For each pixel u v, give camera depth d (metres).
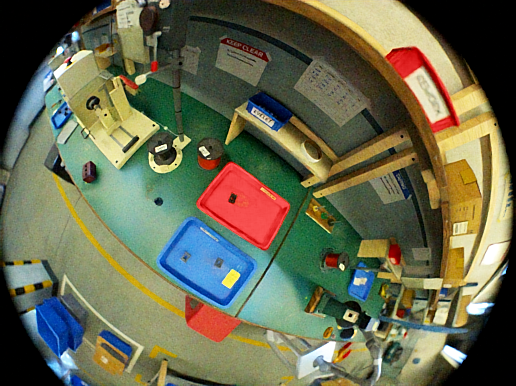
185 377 0.768
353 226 0.809
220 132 0.603
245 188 0.594
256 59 0.317
